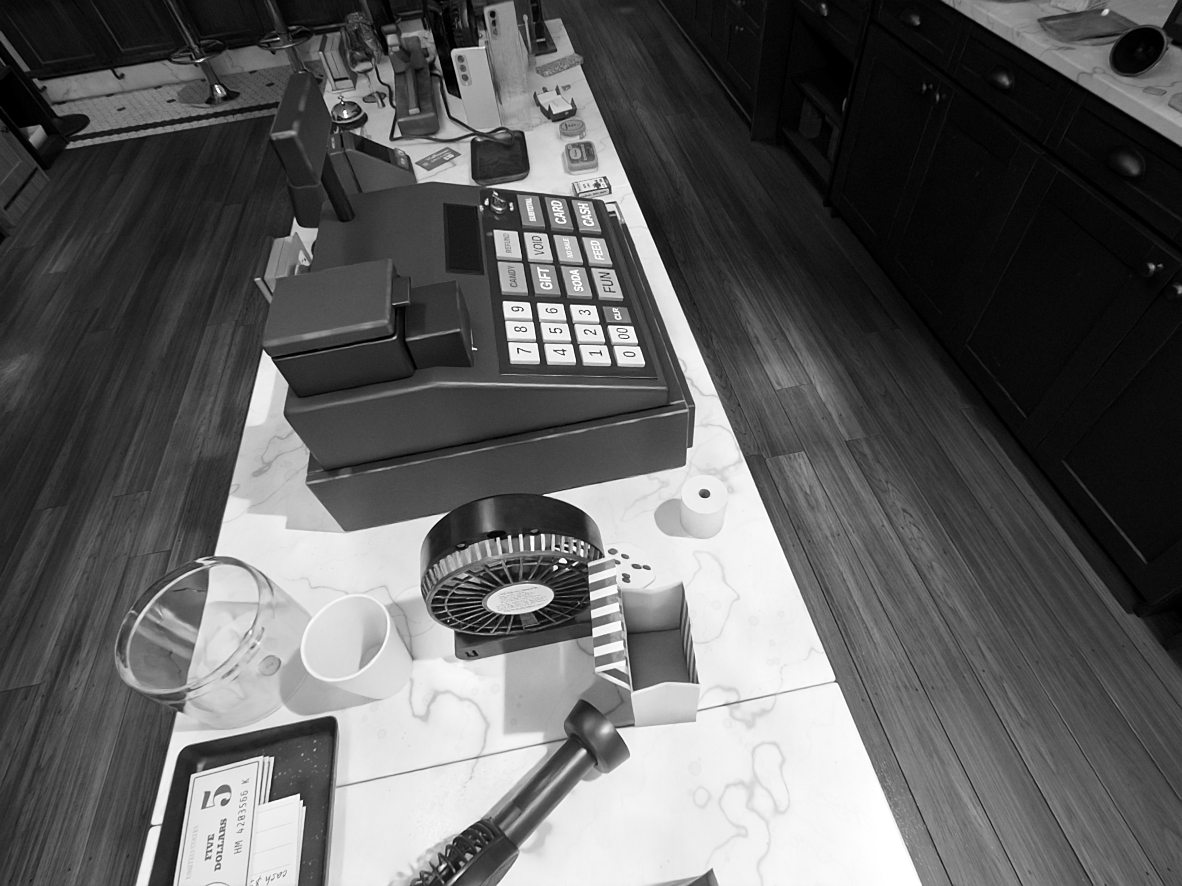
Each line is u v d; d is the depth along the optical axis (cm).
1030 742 133.4
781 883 49.6
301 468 80.7
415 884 44.8
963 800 128.0
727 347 216.1
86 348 247.1
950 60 170.0
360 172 118.5
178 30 395.6
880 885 48.9
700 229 261.1
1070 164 139.5
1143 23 140.7
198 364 235.1
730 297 232.4
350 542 73.0
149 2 382.9
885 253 219.6
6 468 210.1
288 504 77.3
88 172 345.5
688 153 301.1
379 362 57.4
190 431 213.4
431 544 50.0
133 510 194.1
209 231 294.8
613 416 67.4
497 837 46.9
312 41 413.6
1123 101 122.7
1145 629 145.8
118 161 350.9
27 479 206.2
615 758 52.0
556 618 59.3
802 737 56.0
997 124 158.0
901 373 201.7
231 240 288.1
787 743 55.8
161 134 368.7
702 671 60.3
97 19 384.3
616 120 329.1
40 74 392.7
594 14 430.4
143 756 147.6
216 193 317.5
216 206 309.1
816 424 191.8
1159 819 123.2
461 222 77.4
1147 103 118.9
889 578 158.9
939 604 153.7
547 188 118.7
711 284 238.1
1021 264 160.2
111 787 144.0
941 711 138.7
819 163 266.7
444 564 49.3
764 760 55.1
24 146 341.2
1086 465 152.2
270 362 94.3
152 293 266.9
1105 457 146.3
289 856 52.9
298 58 383.7
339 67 152.4
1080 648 144.4
